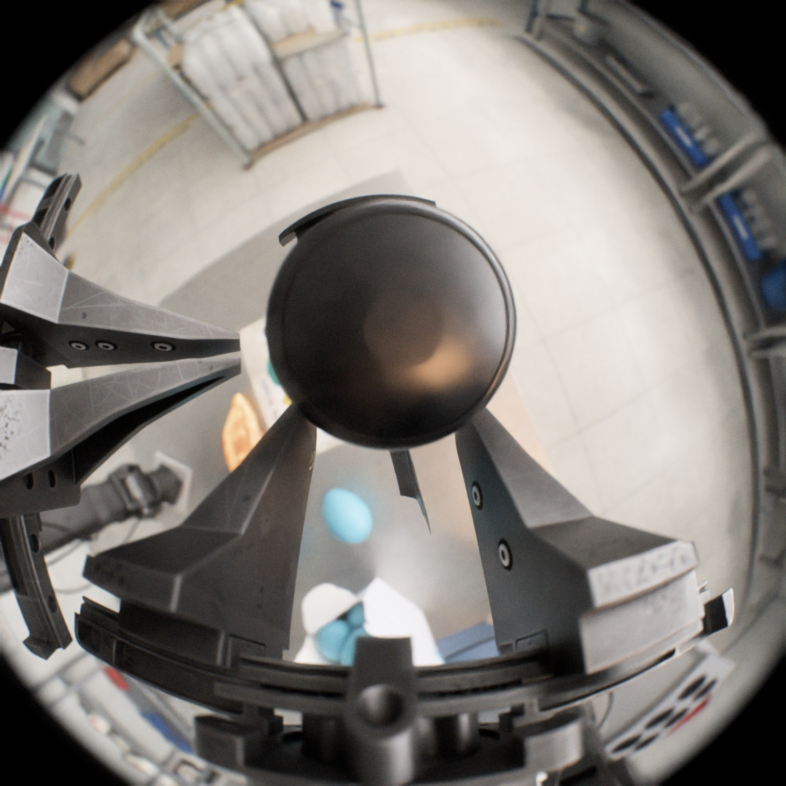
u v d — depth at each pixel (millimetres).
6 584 110
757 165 462
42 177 1358
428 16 1210
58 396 53
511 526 69
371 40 1259
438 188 1277
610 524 55
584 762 111
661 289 1199
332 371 65
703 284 1165
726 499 1180
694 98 715
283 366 64
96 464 80
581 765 109
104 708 764
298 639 487
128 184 1427
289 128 1305
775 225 736
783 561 1076
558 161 1219
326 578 477
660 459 1228
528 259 1258
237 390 478
